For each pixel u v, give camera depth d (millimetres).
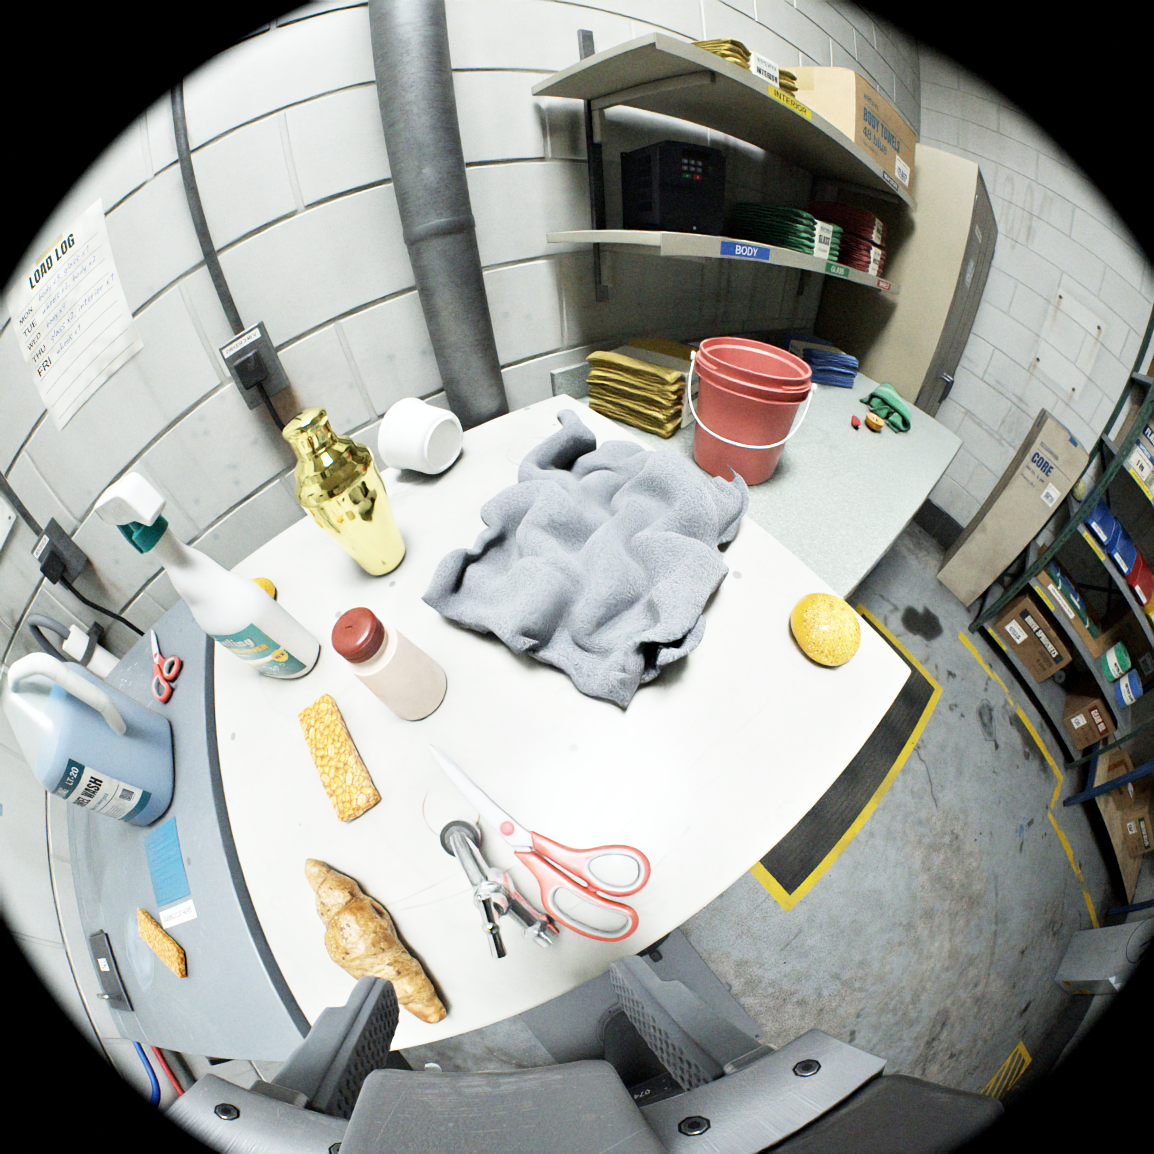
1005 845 697
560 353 668
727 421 479
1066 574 823
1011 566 1201
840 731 268
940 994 423
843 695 286
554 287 546
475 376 511
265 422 422
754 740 274
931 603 1416
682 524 327
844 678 295
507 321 557
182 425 314
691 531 332
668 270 616
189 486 381
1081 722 673
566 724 294
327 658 337
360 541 332
